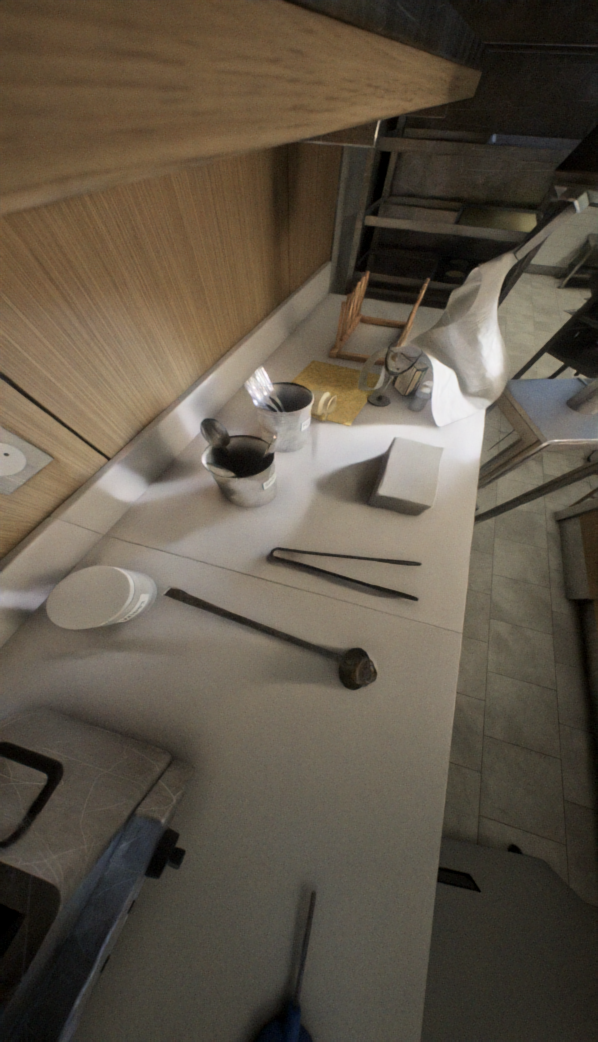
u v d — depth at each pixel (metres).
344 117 0.145
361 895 0.266
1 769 0.227
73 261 0.286
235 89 0.083
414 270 1.256
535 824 0.901
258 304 0.640
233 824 0.289
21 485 0.327
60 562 0.402
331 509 0.502
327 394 0.585
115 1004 0.232
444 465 0.566
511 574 1.359
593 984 0.527
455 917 0.607
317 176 0.653
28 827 0.189
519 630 1.220
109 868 0.210
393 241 1.181
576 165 0.337
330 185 0.729
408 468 0.488
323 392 0.581
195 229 0.405
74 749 0.271
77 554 0.425
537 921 0.629
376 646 0.383
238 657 0.371
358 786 0.307
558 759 0.989
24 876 0.162
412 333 0.859
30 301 0.268
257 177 0.477
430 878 0.272
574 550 1.363
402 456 0.504
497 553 1.418
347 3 0.113
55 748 0.266
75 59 0.051
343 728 0.334
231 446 0.437
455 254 1.168
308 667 0.367
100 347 0.347
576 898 0.705
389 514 0.499
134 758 0.281
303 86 0.108
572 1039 0.448
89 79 0.054
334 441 0.596
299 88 0.107
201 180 0.382
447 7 0.221
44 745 0.266
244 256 0.528
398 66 0.181
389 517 0.496
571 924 0.636
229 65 0.078
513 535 1.477
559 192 0.374
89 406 0.365
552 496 1.624
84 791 0.228
